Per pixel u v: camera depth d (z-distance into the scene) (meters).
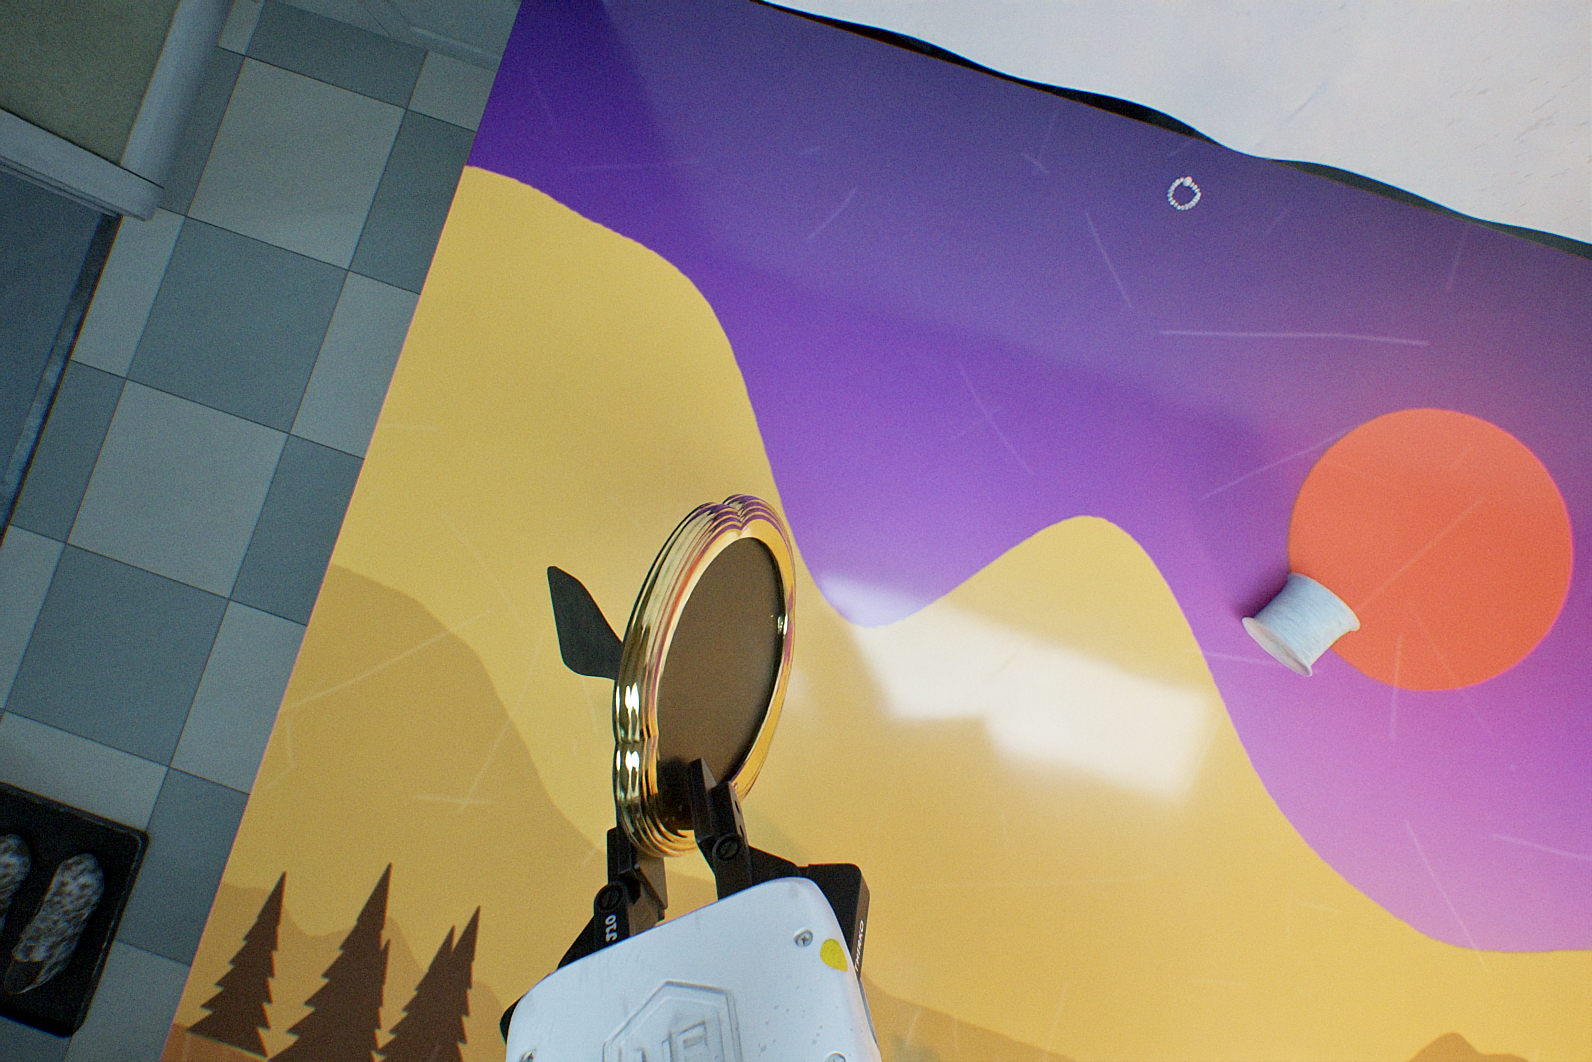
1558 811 0.681
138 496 1.449
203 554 1.445
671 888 0.684
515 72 0.708
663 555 0.299
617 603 0.692
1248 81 0.621
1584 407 0.692
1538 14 0.492
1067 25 0.624
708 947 0.243
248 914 0.686
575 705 0.690
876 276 0.700
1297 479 0.692
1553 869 0.679
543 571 0.694
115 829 1.405
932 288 0.699
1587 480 0.690
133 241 1.465
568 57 0.709
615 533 0.694
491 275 0.703
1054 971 0.679
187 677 1.438
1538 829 0.680
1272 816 0.682
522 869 0.685
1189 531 0.691
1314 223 0.699
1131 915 0.680
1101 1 0.590
